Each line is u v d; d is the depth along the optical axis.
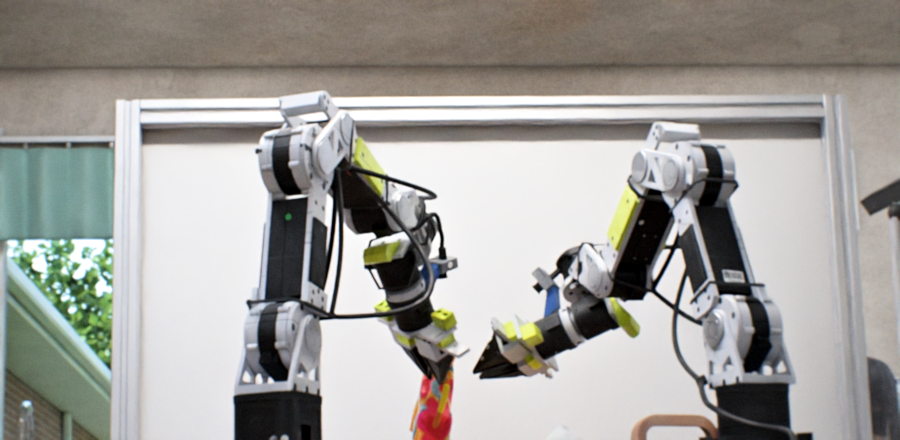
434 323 2.445
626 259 2.387
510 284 2.943
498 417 2.893
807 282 2.969
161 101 2.940
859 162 5.954
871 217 5.914
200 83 5.873
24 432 5.320
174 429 2.863
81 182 5.713
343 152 2.224
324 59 5.825
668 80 5.976
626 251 2.378
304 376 2.067
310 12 5.368
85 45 5.621
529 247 2.958
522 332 2.454
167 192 2.948
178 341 2.894
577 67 5.966
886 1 5.388
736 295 2.188
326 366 2.898
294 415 2.024
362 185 2.259
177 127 2.965
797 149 3.019
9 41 5.562
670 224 2.367
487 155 2.989
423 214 2.425
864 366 2.902
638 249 2.382
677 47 5.787
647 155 2.300
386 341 2.912
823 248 2.983
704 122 3.012
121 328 2.856
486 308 2.932
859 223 5.907
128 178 2.918
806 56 5.913
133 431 2.819
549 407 2.901
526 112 2.968
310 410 2.056
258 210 2.949
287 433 2.015
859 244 5.891
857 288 2.930
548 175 2.987
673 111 2.981
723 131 3.020
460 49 5.756
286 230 2.145
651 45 5.761
